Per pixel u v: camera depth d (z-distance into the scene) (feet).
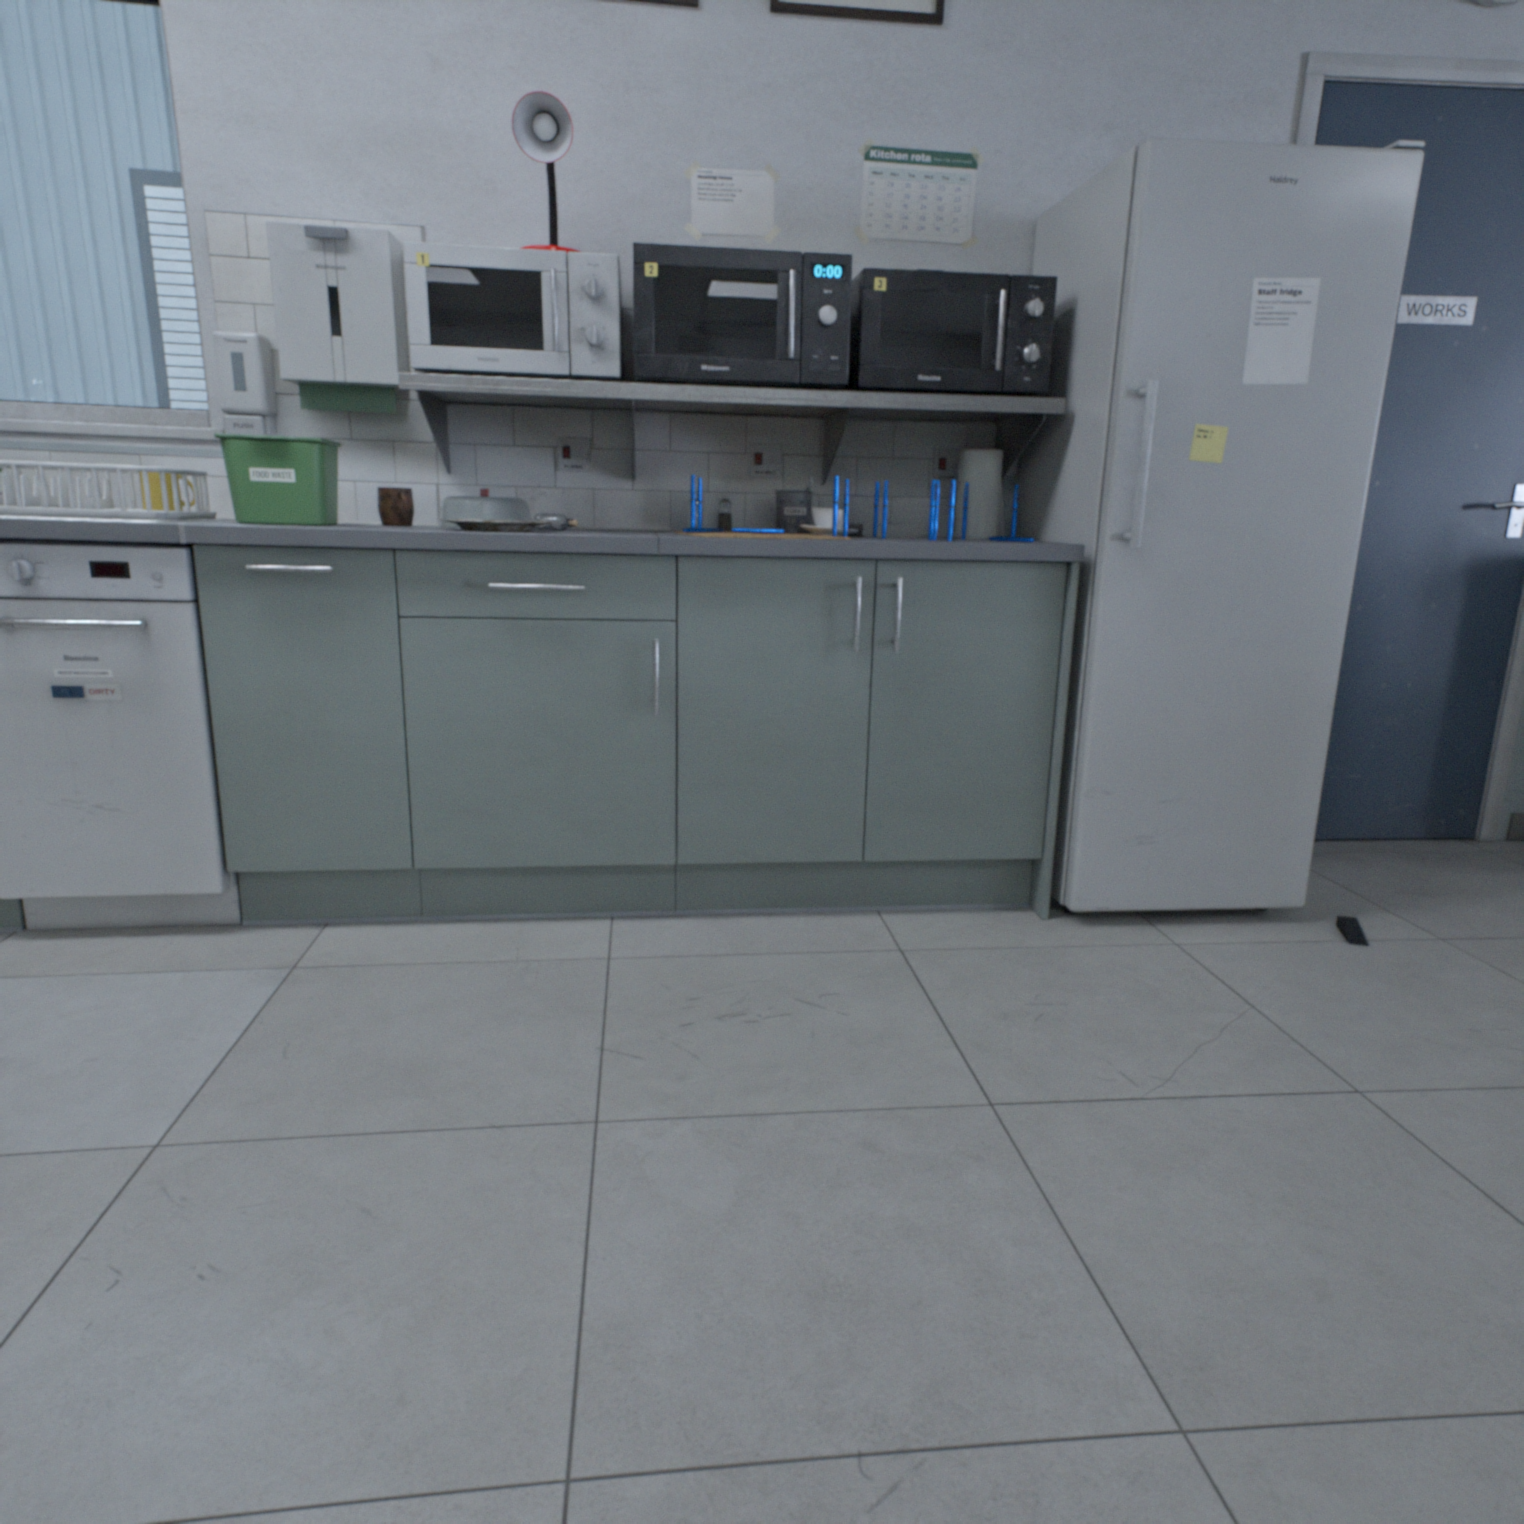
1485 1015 7.315
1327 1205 5.239
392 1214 4.995
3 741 7.555
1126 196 7.610
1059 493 8.794
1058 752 8.471
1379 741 10.952
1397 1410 4.070
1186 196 7.417
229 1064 6.288
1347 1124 5.941
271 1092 5.999
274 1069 6.239
